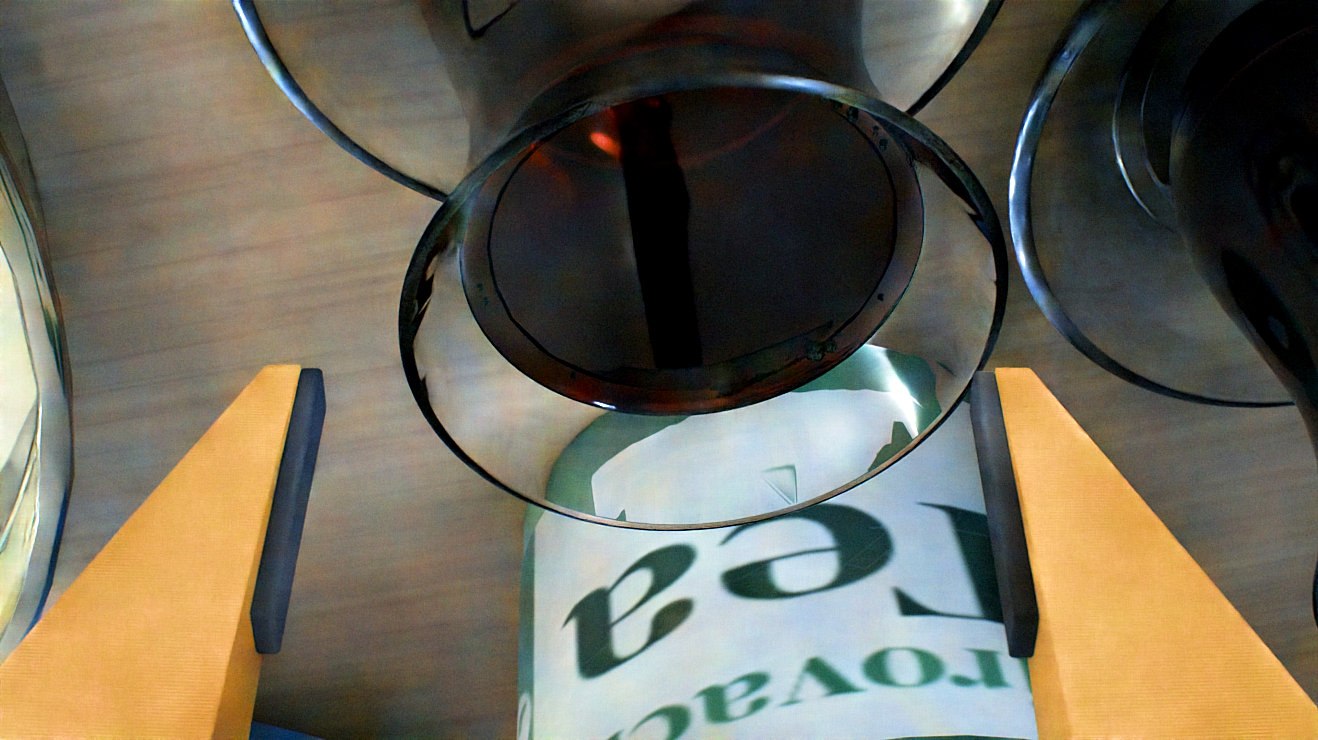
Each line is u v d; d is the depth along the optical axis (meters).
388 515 0.373
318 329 0.342
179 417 0.352
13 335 0.334
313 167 0.320
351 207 0.326
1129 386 0.371
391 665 0.401
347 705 0.408
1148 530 0.177
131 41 0.301
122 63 0.303
